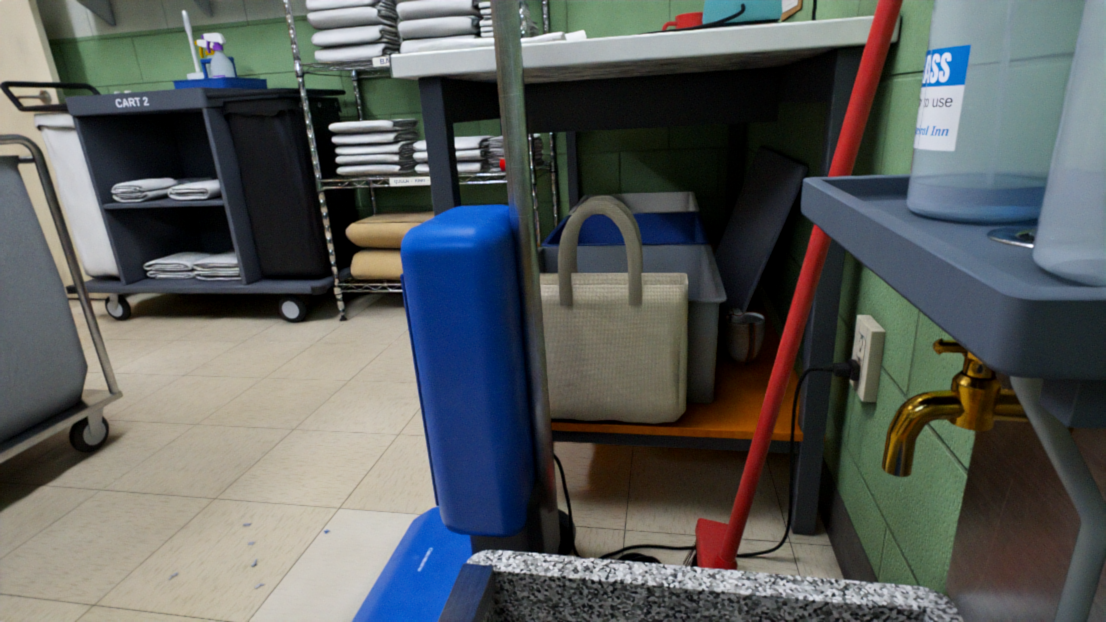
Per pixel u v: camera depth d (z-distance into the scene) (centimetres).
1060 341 19.2
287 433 159.9
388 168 230.0
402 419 163.7
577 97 141.2
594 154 250.1
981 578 58.2
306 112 220.6
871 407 91.1
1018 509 52.2
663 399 107.1
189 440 159.3
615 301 103.0
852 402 100.3
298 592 105.5
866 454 93.2
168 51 269.3
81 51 277.0
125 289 252.2
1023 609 51.4
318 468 142.9
